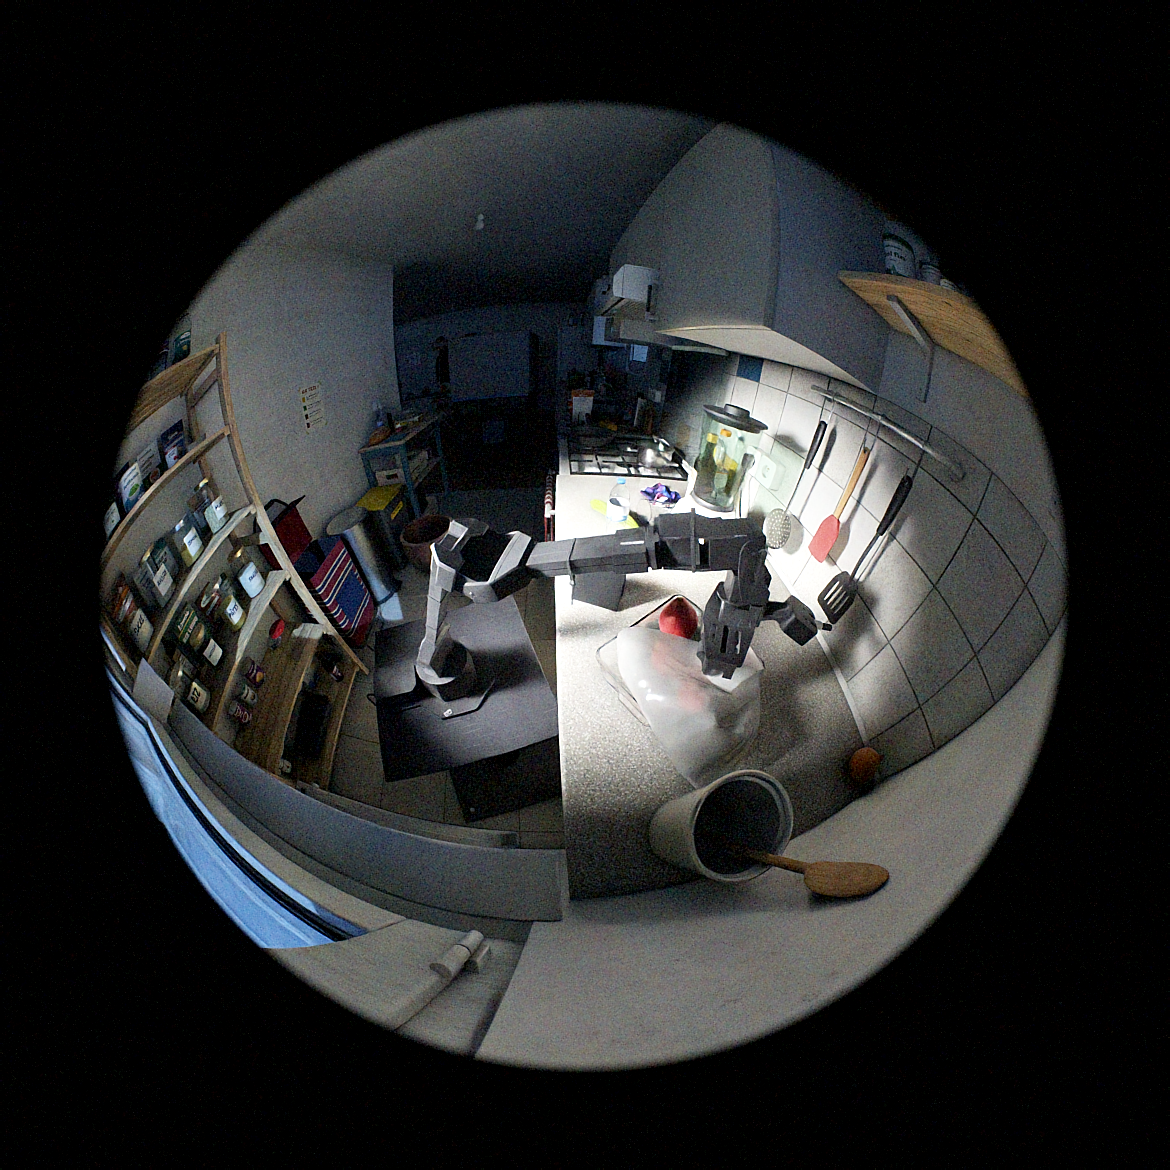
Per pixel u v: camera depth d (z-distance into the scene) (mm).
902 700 283
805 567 606
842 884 59
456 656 589
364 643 1350
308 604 895
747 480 834
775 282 194
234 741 457
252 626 546
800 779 332
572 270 2004
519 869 198
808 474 558
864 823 152
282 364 597
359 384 1363
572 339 3282
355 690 1234
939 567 225
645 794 345
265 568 848
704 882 222
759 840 203
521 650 709
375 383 1556
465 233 847
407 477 1818
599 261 1682
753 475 747
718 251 251
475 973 58
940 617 221
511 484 2925
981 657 117
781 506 683
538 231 1000
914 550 282
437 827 553
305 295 445
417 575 1901
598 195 522
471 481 2978
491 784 1022
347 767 926
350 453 1493
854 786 293
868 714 363
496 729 560
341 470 1431
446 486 2637
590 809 328
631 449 1399
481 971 62
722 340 524
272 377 572
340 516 1329
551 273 2107
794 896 93
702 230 249
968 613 157
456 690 572
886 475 324
